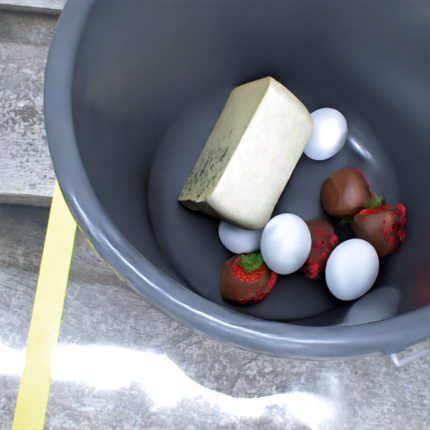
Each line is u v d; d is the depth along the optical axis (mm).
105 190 471
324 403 621
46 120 431
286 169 592
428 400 624
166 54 585
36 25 723
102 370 624
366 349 395
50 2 731
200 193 590
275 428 613
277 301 641
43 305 639
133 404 616
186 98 659
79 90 459
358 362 632
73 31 448
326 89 679
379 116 655
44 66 710
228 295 609
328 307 629
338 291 586
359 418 618
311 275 617
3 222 661
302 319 608
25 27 722
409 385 627
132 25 519
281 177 590
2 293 642
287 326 399
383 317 417
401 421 618
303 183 675
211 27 597
